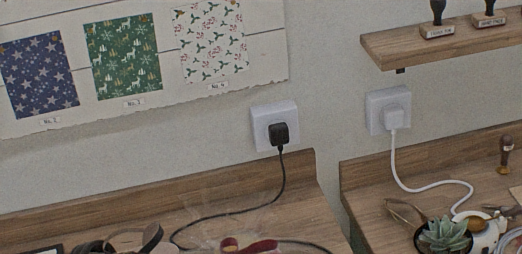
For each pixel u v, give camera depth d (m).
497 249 1.386
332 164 1.546
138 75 1.307
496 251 1.376
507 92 1.551
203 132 1.430
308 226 1.420
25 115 1.297
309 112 1.461
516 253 1.371
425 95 1.504
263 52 1.341
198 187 1.472
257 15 1.298
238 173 1.476
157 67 1.307
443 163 1.588
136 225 1.466
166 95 1.343
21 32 1.213
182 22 1.272
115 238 1.441
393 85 1.472
